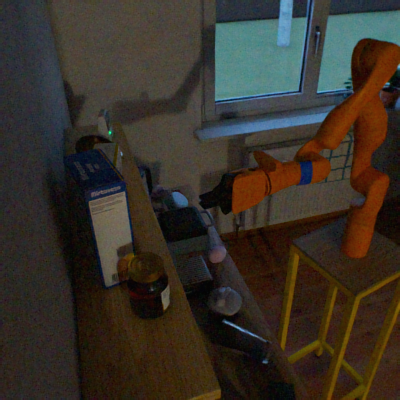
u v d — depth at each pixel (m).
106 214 0.651
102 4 1.897
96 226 0.653
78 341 0.647
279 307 2.406
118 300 0.709
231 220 2.867
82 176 0.649
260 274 2.641
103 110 1.252
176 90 2.232
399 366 2.070
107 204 0.643
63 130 1.312
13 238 0.329
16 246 0.334
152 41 2.055
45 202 0.561
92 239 0.667
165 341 0.637
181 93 2.250
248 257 2.782
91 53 1.996
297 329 2.270
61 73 2.002
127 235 0.694
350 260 1.409
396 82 2.599
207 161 2.542
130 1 1.927
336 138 1.045
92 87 2.084
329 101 2.710
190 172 2.546
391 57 0.982
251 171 0.970
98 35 1.963
